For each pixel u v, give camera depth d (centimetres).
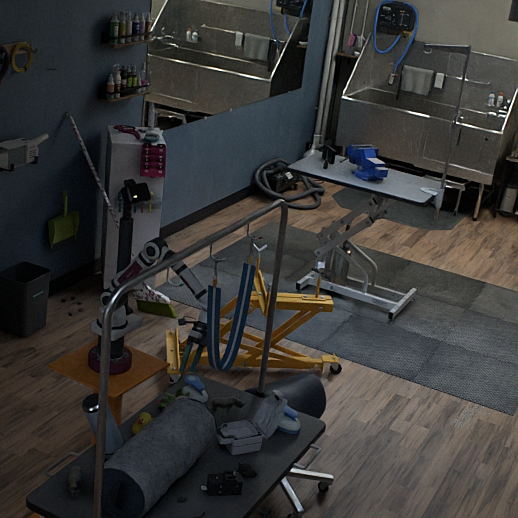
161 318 559.3
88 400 283.4
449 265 700.6
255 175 789.1
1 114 482.1
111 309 227.8
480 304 635.3
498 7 809.7
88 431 438.0
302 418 332.1
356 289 633.8
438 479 435.4
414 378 524.9
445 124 795.4
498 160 790.2
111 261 566.2
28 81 494.1
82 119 548.8
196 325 318.0
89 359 345.0
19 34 476.4
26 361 491.7
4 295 509.0
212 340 285.9
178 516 272.4
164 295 560.4
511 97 824.1
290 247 692.8
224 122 717.4
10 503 381.1
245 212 757.0
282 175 799.0
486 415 496.8
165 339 534.7
